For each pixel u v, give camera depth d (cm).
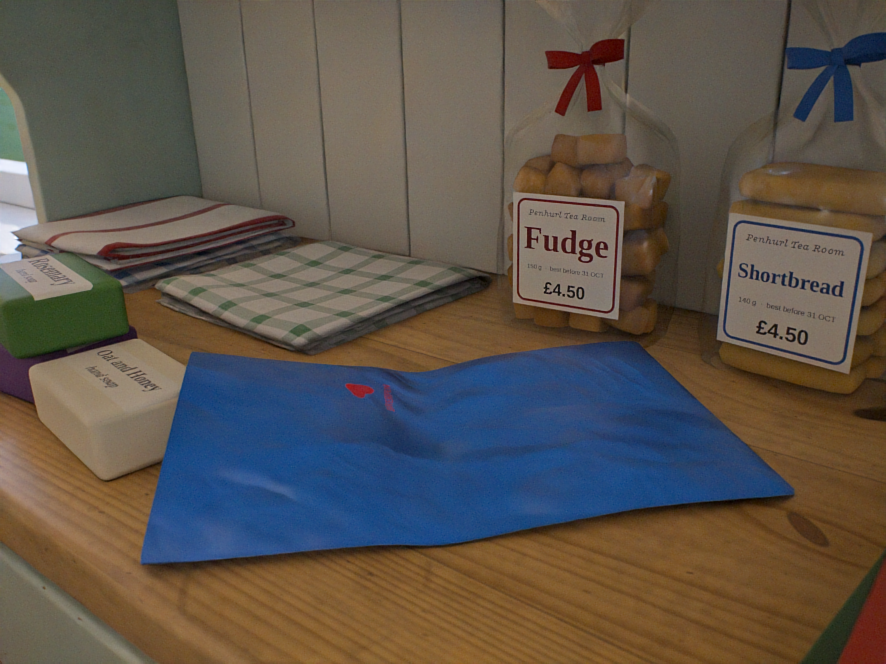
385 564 25.5
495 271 56.0
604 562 25.3
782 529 26.8
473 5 50.9
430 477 29.9
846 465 30.6
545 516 26.9
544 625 22.7
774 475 28.8
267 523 26.2
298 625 22.9
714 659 21.3
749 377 38.5
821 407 35.3
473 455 31.1
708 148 44.2
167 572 25.4
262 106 66.3
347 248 58.3
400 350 43.0
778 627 22.4
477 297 51.4
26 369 36.5
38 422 35.8
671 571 24.8
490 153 53.4
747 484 28.1
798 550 25.7
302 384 34.2
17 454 33.0
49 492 30.1
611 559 25.5
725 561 25.2
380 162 59.8
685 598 23.6
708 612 23.0
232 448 29.4
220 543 25.5
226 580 24.9
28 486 30.6
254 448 29.7
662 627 22.5
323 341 43.5
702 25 42.5
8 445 33.8
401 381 37.7
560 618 22.9
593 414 32.6
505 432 32.3
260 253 62.4
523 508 27.3
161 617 23.7
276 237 63.3
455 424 33.7
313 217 66.3
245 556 25.2
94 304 36.5
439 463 31.0
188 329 47.0
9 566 31.0
